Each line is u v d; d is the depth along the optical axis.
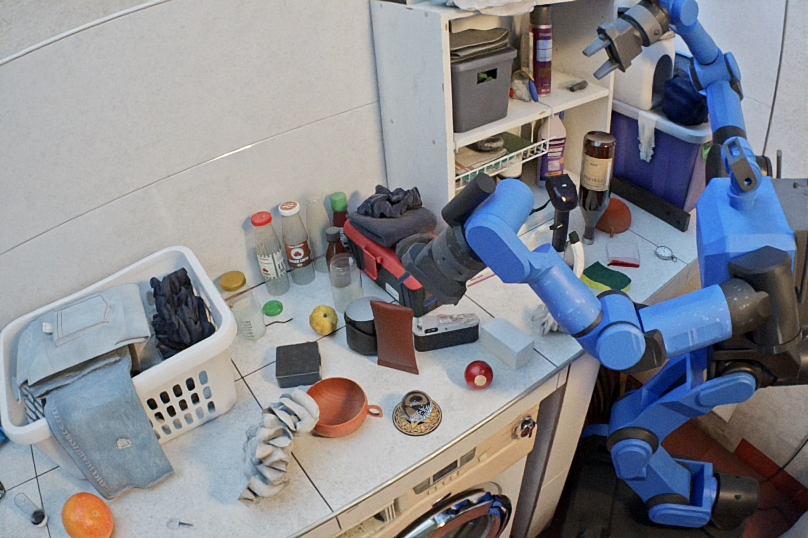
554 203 1.278
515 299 1.248
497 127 1.214
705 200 0.970
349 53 1.197
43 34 0.795
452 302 0.939
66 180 0.956
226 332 0.918
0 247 0.920
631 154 1.481
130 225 1.089
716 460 1.783
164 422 0.955
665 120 1.323
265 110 1.151
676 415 1.191
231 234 1.250
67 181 0.958
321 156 1.292
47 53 0.814
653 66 1.312
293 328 1.231
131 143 1.008
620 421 1.302
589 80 1.434
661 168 1.404
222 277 1.251
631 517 1.511
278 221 1.310
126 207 1.065
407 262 0.925
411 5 1.055
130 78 0.942
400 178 1.374
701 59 1.105
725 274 0.849
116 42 0.889
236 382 1.112
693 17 0.965
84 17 0.829
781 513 1.523
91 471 0.814
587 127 1.520
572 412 1.238
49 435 0.771
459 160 1.305
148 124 1.011
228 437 1.000
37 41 0.794
